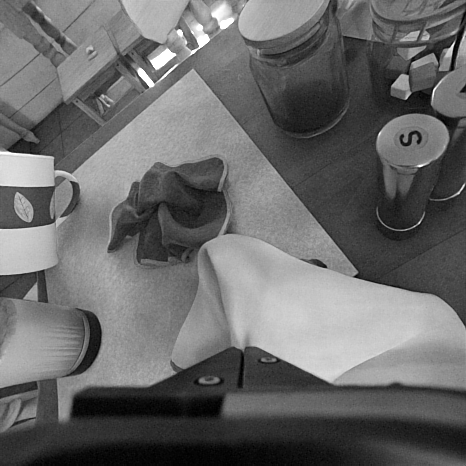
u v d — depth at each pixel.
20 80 2.140
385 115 0.277
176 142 0.386
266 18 0.222
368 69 0.255
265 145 0.326
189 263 0.308
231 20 1.752
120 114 0.477
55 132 2.210
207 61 0.428
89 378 0.311
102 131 0.482
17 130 2.132
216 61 0.419
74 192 0.429
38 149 2.231
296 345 0.141
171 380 0.079
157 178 0.327
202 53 0.441
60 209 0.447
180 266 0.312
